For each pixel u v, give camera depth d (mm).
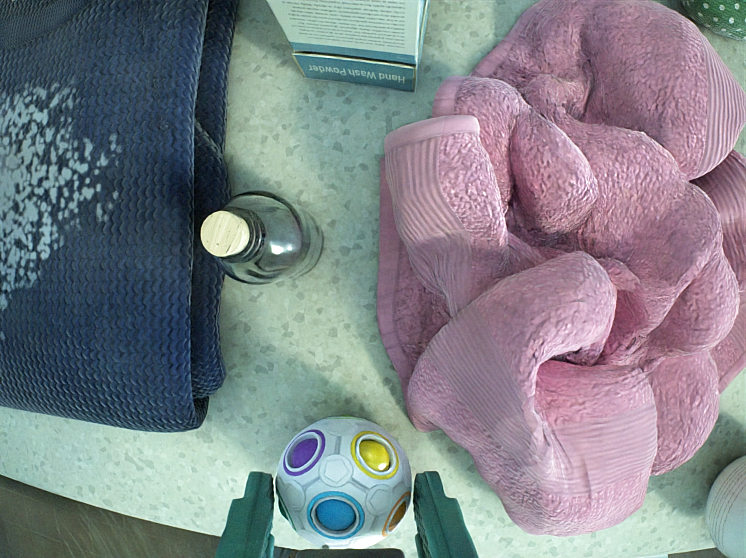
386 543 259
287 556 652
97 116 200
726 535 195
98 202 203
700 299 178
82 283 204
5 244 211
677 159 183
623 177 187
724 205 183
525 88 224
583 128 190
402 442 252
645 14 176
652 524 244
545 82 200
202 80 225
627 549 247
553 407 189
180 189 201
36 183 206
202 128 226
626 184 188
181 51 201
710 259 175
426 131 176
